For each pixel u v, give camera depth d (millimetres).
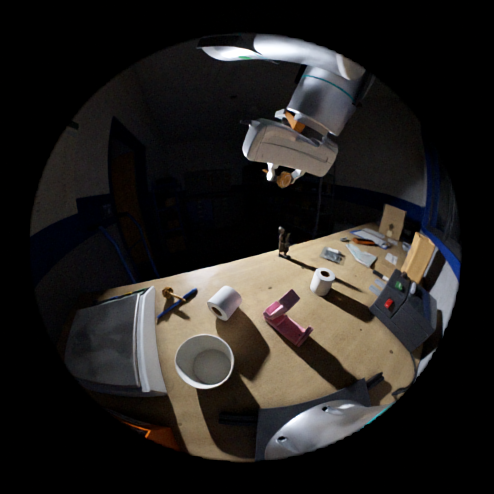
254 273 393
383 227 688
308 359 147
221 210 3403
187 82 491
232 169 3467
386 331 122
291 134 127
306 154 174
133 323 133
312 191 1579
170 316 240
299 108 91
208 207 3219
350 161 1126
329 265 400
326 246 539
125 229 1339
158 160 1802
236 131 2286
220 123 1897
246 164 3551
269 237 2989
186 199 3323
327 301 261
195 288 324
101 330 91
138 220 1405
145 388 54
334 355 137
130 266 789
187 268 1925
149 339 146
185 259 2188
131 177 1107
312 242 586
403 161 388
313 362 139
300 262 433
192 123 1673
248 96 1009
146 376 73
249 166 3202
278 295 303
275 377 128
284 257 466
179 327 217
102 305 140
